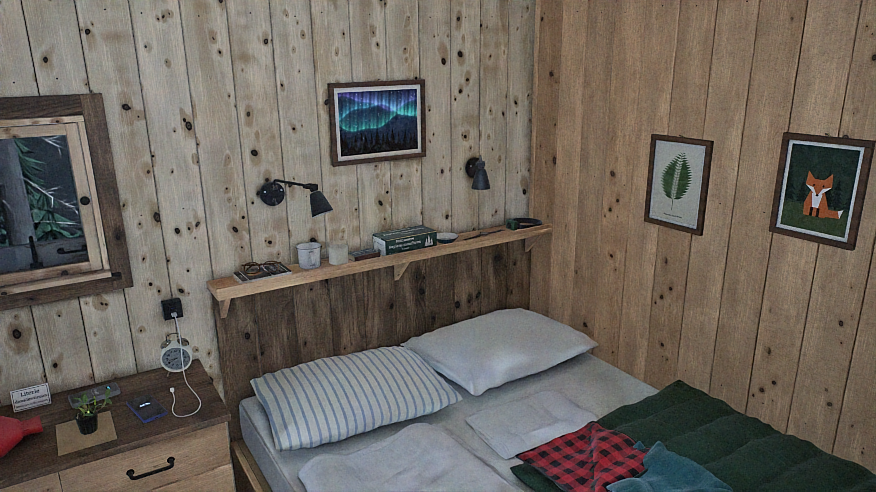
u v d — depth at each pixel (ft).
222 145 6.990
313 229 7.804
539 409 7.294
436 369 7.988
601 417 7.188
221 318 7.375
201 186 7.025
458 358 7.818
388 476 6.136
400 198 8.341
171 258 7.004
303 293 7.843
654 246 7.658
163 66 6.490
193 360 7.364
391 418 6.858
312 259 7.437
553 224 9.181
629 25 7.430
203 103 6.779
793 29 5.858
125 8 6.189
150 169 6.666
